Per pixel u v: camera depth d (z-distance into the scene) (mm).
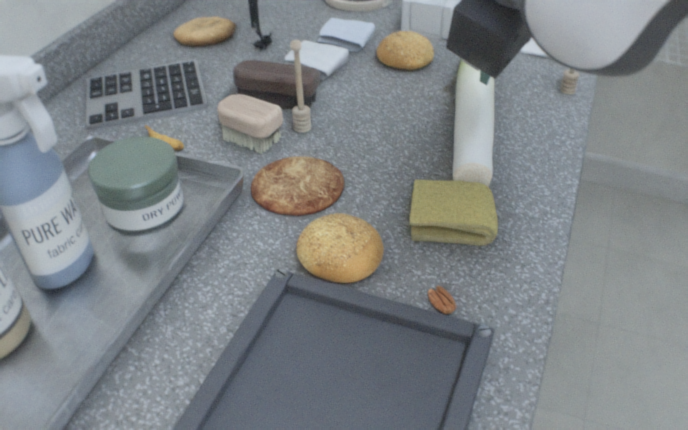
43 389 470
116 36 891
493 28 509
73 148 671
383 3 992
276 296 525
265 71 754
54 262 525
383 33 927
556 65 857
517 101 785
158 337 515
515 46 540
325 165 674
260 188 646
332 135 730
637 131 1951
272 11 989
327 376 480
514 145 715
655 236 1906
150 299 521
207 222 586
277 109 692
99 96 784
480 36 523
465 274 567
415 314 510
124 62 870
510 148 710
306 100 756
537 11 358
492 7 519
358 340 506
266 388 472
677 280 1767
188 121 754
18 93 421
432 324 503
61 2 798
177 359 498
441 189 614
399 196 648
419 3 889
